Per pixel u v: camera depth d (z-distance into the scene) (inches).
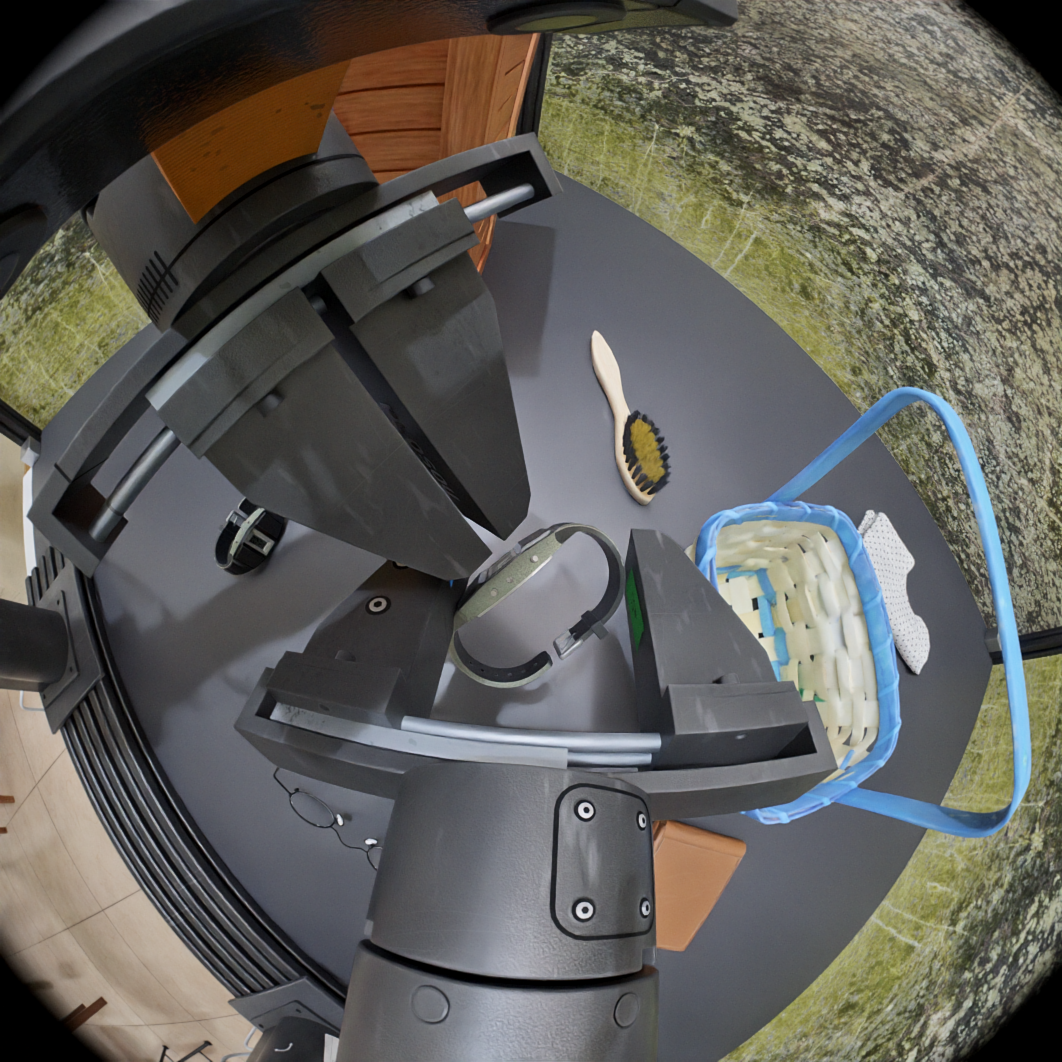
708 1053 5.73
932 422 12.74
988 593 12.95
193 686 9.27
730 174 13.14
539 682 10.82
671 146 14.03
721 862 8.76
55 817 20.04
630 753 3.53
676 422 14.12
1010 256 5.05
